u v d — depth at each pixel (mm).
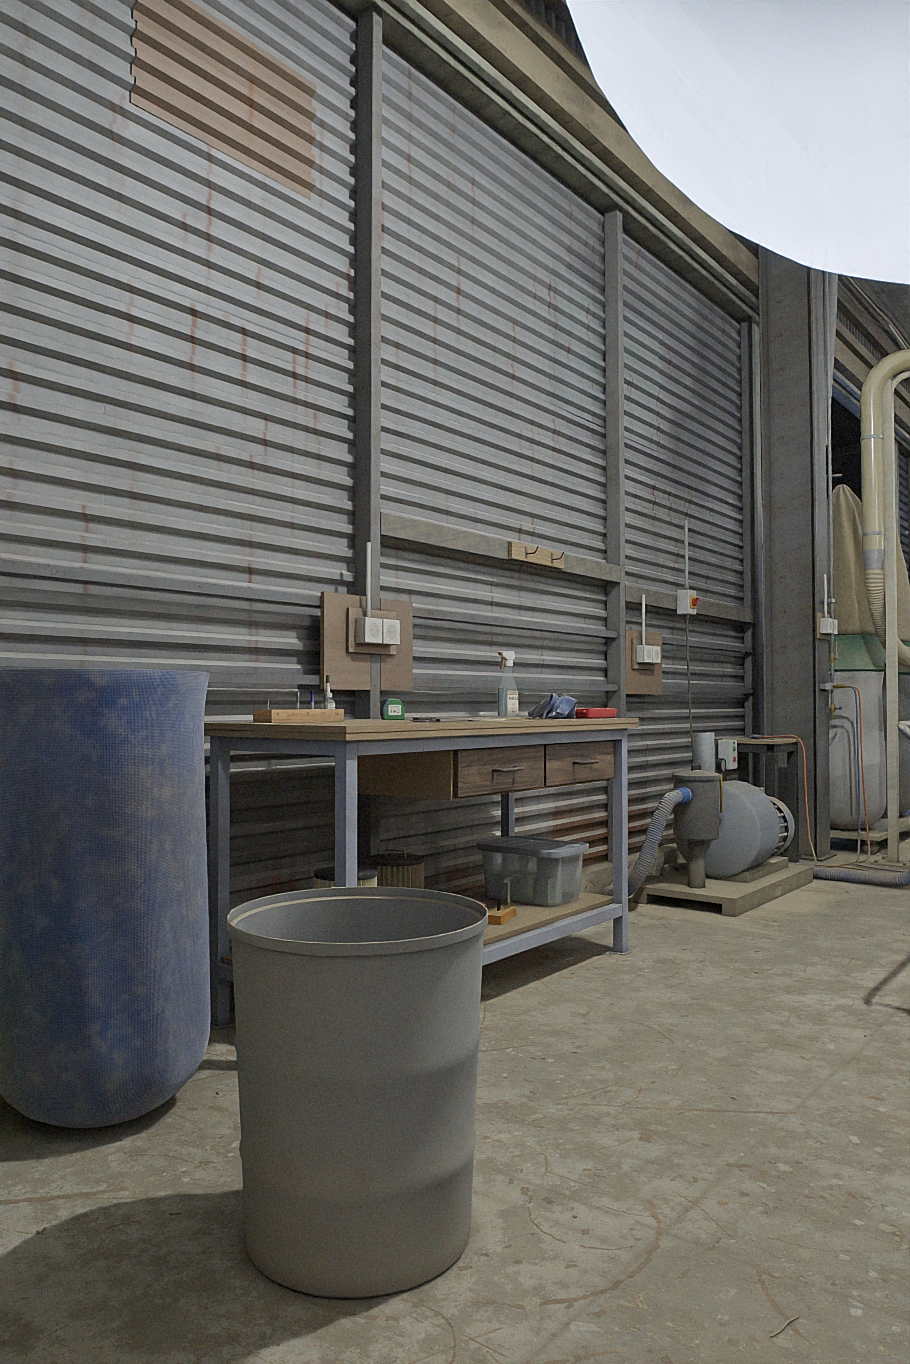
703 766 4552
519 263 4192
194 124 2859
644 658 4767
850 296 7384
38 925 1907
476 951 1557
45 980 1901
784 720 5709
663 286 5338
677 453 5437
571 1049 2490
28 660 2423
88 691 1918
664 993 2970
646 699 5066
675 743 5331
